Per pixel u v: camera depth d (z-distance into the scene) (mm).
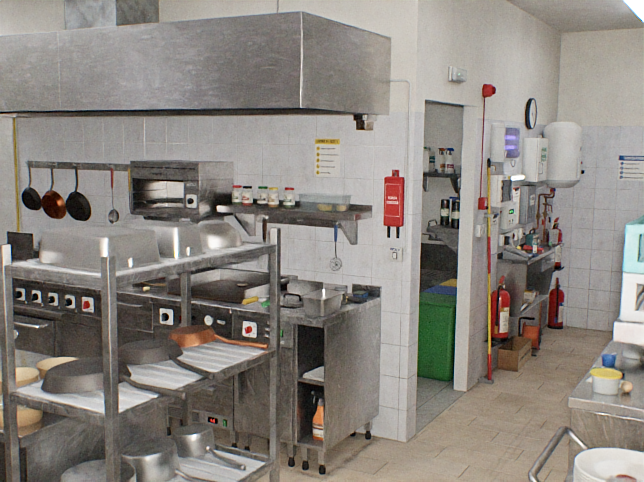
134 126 5582
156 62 4099
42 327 5169
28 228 6249
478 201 5683
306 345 4341
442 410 5362
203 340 2904
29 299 5245
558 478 4295
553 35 7316
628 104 7373
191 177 4900
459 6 5037
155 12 5263
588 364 6526
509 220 6234
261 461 3022
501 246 6313
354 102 4186
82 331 5033
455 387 5819
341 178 4804
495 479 4272
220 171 5058
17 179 6228
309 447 4286
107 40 4249
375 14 4573
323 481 4221
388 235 4664
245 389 4433
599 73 7469
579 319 7817
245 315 4372
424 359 6070
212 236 2743
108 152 5733
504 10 5901
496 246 6134
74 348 5087
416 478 4272
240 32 3820
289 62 3702
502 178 5845
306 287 4725
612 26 7157
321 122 4830
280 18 3700
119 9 4970
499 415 5277
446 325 5925
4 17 6117
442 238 5981
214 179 5009
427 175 8191
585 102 7561
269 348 2945
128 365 2691
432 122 8352
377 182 4686
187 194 4931
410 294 4670
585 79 7538
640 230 1568
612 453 2258
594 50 7469
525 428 5042
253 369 4389
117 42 4216
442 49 4829
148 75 4135
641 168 7374
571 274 7807
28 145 6145
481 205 5675
